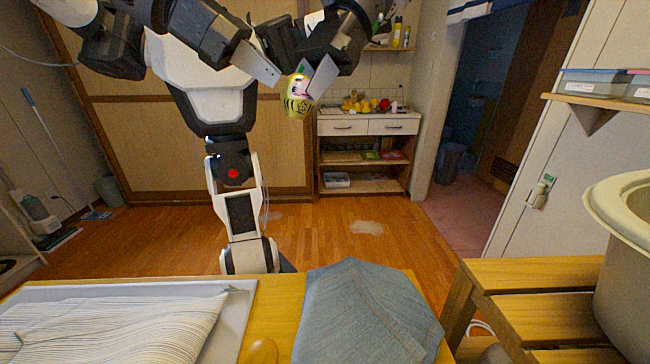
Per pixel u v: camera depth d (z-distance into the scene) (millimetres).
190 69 576
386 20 546
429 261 1609
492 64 3307
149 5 235
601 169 755
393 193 2387
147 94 1772
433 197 2373
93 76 1702
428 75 1885
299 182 2212
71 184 2025
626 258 228
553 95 739
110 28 544
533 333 277
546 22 1894
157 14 252
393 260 1618
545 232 946
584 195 257
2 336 359
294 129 1971
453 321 411
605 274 264
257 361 302
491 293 336
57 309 390
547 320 291
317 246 1746
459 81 4063
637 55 665
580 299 316
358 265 480
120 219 2063
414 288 413
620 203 228
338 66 330
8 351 340
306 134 1988
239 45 283
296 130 1976
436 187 2564
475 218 2050
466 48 3869
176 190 2169
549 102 914
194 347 314
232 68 607
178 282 458
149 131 1904
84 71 1685
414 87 2176
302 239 1817
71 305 398
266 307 414
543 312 300
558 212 893
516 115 2198
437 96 1828
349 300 413
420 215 2094
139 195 2173
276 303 421
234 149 737
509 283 340
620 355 256
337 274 441
